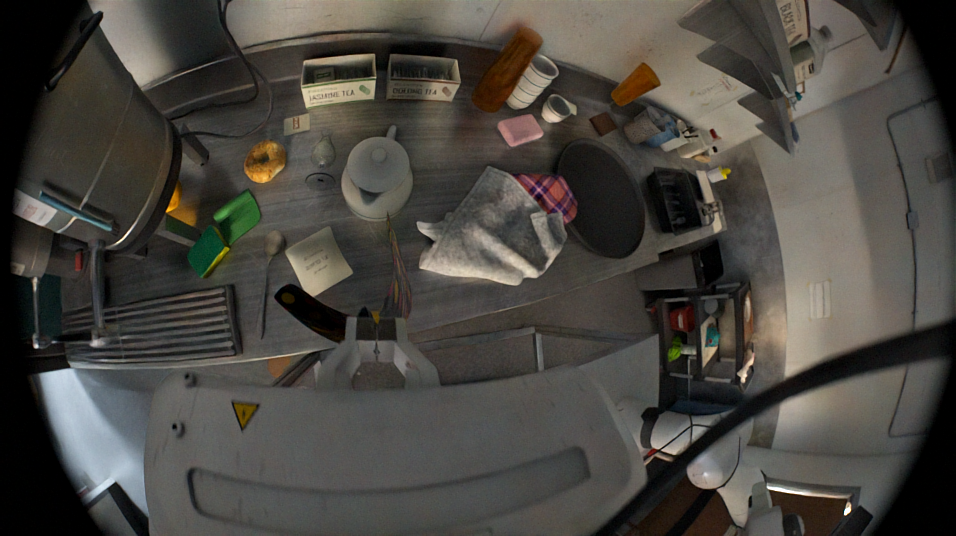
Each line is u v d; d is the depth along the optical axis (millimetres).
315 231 412
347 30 387
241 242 349
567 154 671
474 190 542
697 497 1093
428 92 509
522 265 519
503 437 83
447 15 425
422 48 476
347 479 55
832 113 573
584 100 769
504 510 61
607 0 401
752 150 1271
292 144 410
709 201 1173
